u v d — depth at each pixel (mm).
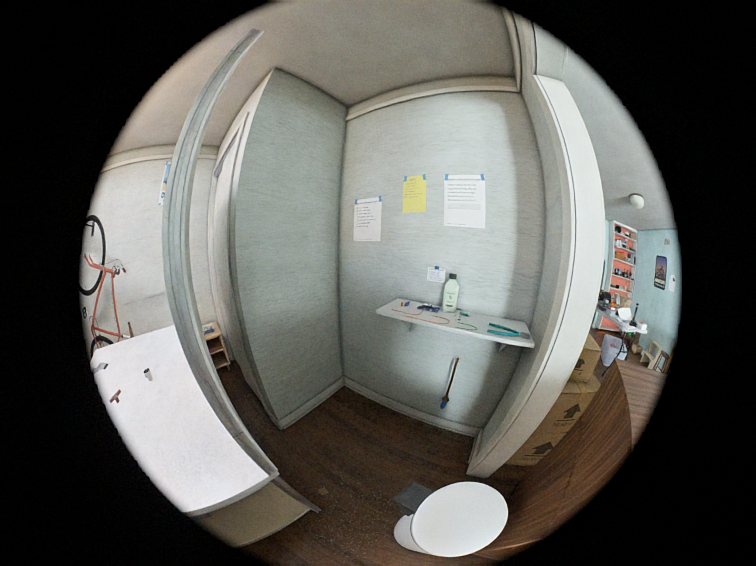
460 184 796
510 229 713
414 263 1015
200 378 158
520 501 224
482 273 827
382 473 718
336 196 1185
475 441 870
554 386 399
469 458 749
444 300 884
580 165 249
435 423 1093
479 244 811
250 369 909
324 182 1067
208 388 171
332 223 1206
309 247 1076
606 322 1883
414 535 144
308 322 1150
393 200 1011
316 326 1216
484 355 873
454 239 874
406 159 914
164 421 173
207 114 94
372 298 1212
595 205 255
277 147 720
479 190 753
